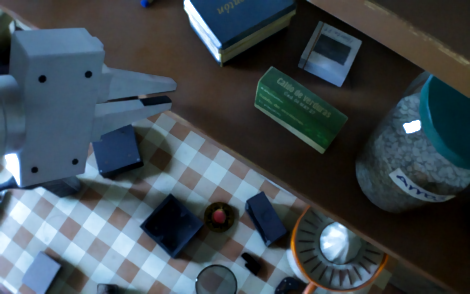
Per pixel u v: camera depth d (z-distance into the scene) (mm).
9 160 390
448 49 162
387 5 166
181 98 476
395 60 495
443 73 174
